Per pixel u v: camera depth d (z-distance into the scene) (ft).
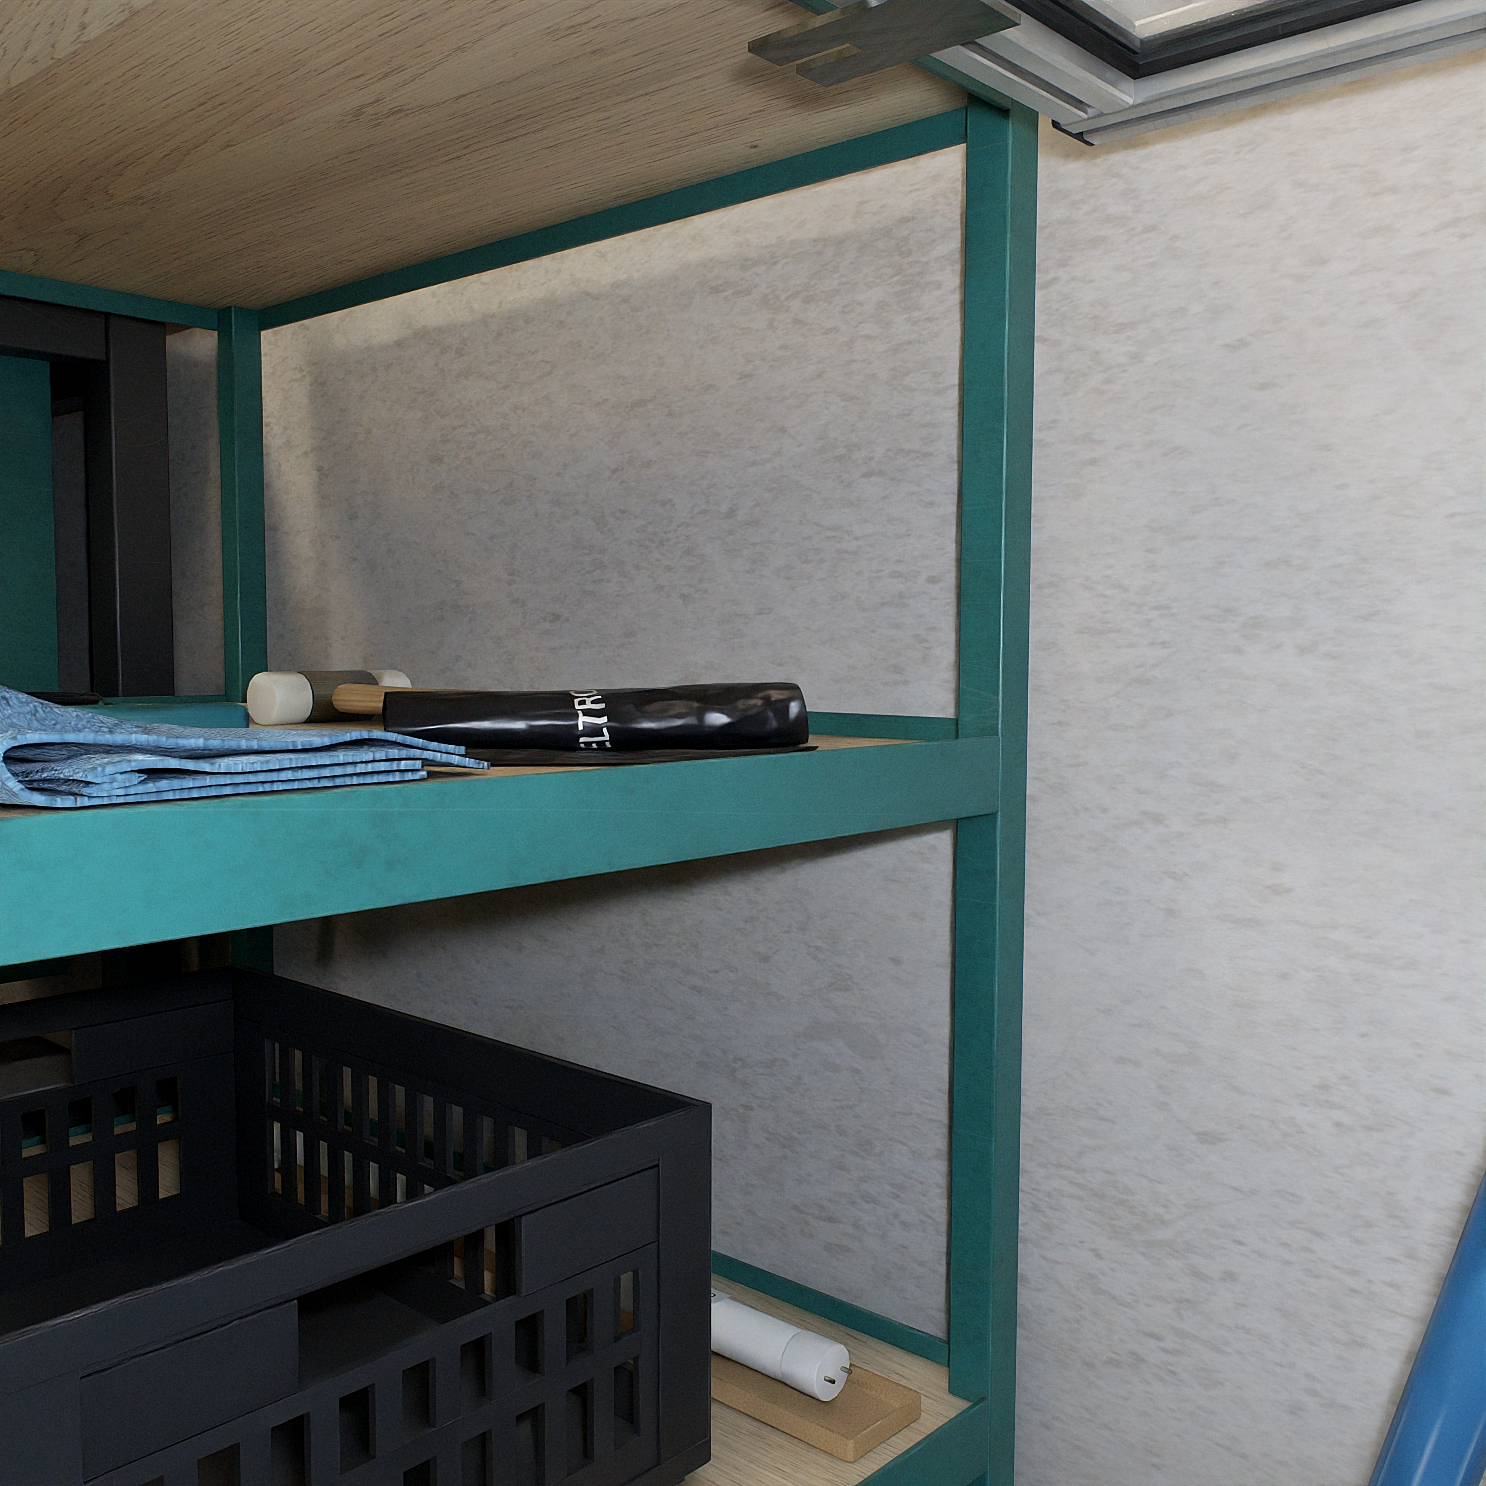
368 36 2.037
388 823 1.414
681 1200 2.031
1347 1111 2.149
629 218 2.808
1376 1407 2.143
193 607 4.389
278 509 4.040
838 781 1.935
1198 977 2.295
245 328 3.708
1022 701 2.269
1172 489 2.283
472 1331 1.774
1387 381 2.059
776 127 2.390
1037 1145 2.508
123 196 2.776
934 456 2.577
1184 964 2.310
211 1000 2.889
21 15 1.973
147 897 1.238
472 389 3.440
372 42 2.057
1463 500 2.000
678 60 2.116
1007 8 1.437
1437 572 2.028
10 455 3.955
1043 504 2.437
